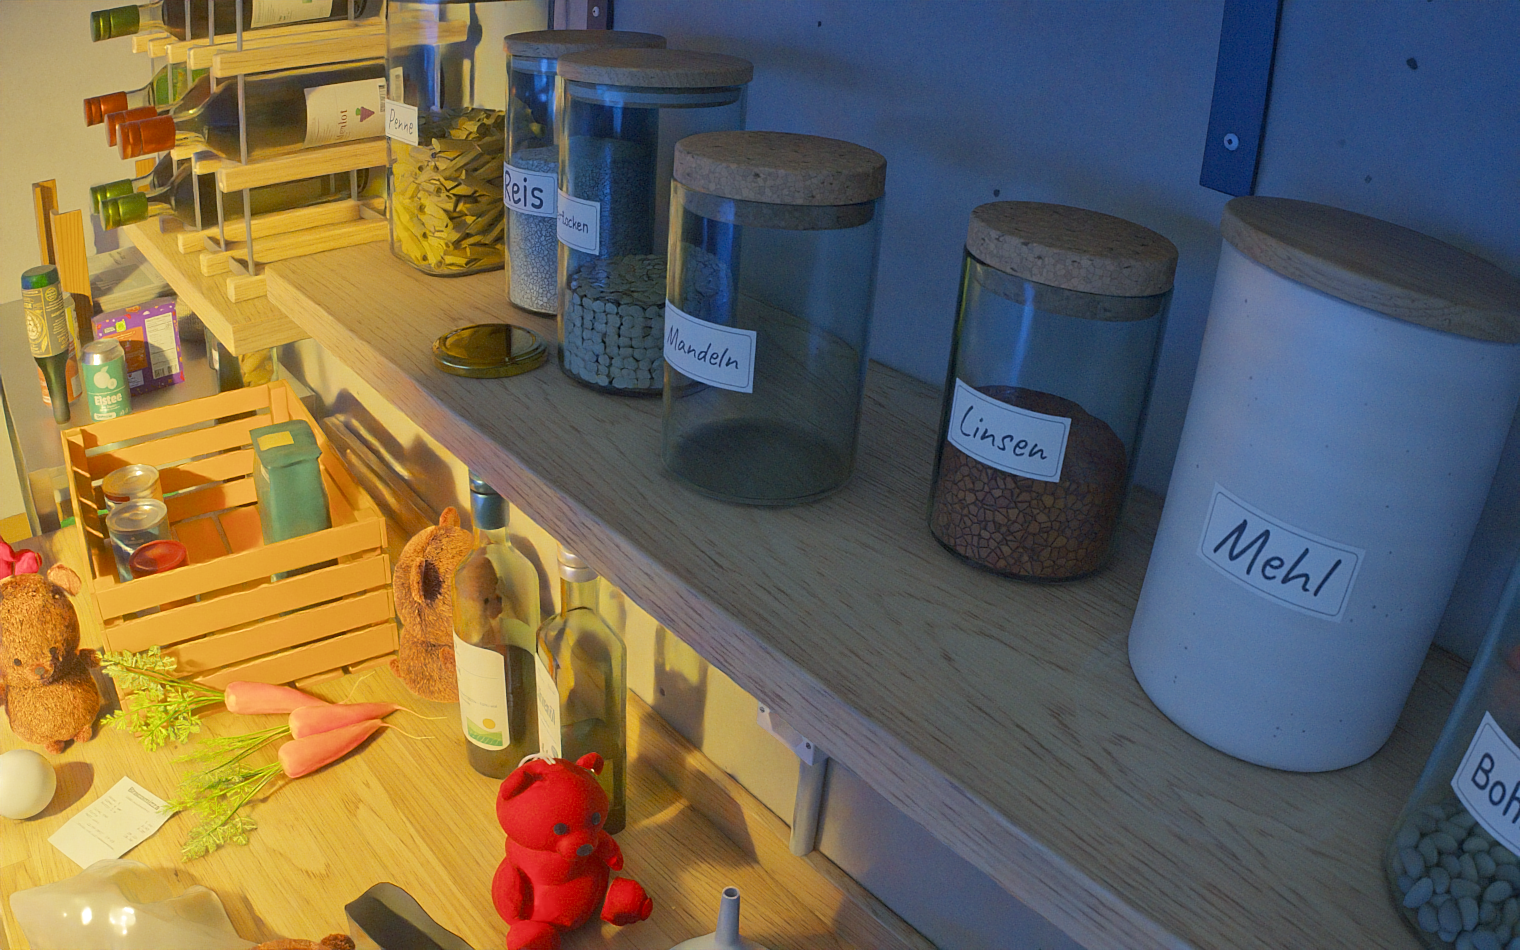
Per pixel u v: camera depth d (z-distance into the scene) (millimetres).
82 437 1206
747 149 473
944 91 587
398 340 676
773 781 907
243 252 988
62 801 900
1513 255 370
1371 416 299
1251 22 427
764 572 467
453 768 1006
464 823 945
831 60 645
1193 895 313
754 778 928
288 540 1012
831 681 405
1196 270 500
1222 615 357
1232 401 340
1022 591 464
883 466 559
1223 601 356
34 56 1890
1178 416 531
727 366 482
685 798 994
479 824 946
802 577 465
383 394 664
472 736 979
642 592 482
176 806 907
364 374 683
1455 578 335
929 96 596
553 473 533
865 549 488
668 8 747
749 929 862
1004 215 441
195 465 1313
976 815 354
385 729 1045
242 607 1008
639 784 1007
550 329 702
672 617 468
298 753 957
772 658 420
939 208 616
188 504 1328
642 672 1027
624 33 692
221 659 1016
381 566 1081
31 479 1298
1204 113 470
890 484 542
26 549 1202
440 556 1022
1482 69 354
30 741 942
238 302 912
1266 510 334
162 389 1546
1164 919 305
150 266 1854
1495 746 259
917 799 376
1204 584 363
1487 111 359
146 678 961
